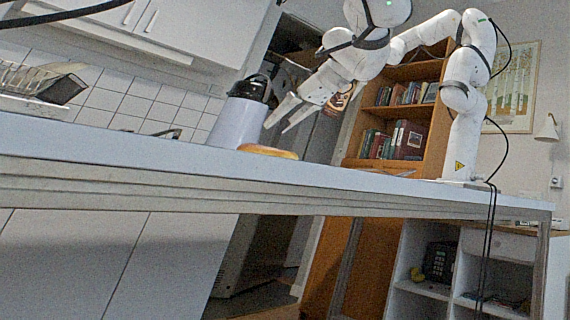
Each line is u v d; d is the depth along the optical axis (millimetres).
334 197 510
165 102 1696
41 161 277
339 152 2825
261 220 2433
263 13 1831
